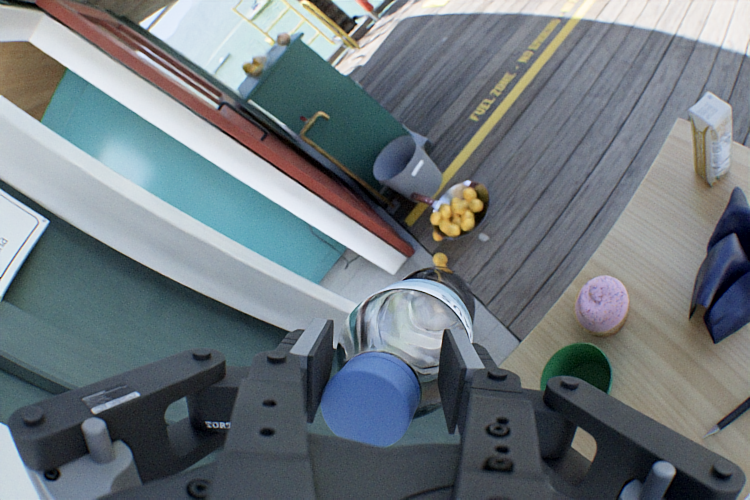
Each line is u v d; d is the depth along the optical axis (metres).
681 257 0.298
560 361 0.316
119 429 0.051
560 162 1.540
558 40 1.873
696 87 1.120
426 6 3.459
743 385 0.196
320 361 0.107
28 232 0.212
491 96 2.070
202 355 0.079
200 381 0.074
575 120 1.569
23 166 0.227
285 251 2.116
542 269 1.391
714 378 0.223
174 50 3.230
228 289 0.398
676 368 0.258
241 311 0.457
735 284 0.204
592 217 1.323
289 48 1.624
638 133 1.293
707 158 0.265
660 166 0.352
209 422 0.078
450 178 1.994
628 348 0.305
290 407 0.057
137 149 1.481
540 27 2.043
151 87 1.057
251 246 2.007
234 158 1.333
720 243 0.221
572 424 0.074
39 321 0.176
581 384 0.079
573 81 1.670
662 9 1.370
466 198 1.760
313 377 0.096
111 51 0.897
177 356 0.079
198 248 0.360
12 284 0.187
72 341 0.193
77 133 1.284
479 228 1.708
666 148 0.352
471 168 1.920
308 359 0.095
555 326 0.376
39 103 1.825
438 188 2.012
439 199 1.981
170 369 0.071
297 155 1.977
